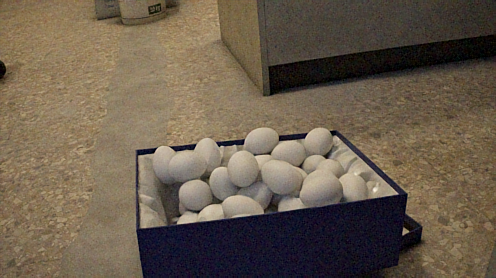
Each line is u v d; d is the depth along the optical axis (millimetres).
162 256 553
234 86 1344
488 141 965
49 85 1508
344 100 1204
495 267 330
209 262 569
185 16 2135
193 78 1428
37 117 1285
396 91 1228
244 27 1336
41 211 881
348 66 1314
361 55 1309
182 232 548
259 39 1194
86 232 816
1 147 1140
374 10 1231
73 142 1128
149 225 554
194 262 565
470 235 718
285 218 570
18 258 761
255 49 1257
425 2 1255
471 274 644
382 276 667
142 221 562
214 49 1659
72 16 2437
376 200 589
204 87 1357
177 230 546
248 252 575
